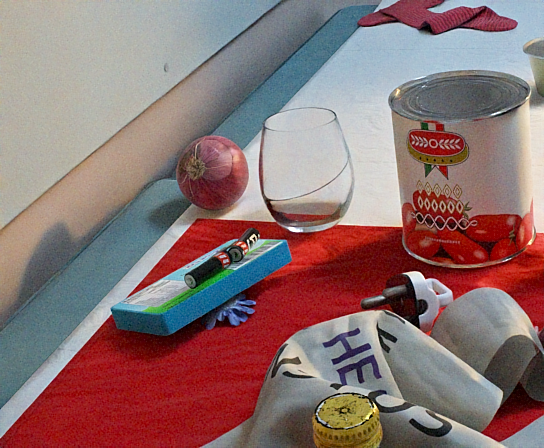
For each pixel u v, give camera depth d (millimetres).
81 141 1067
